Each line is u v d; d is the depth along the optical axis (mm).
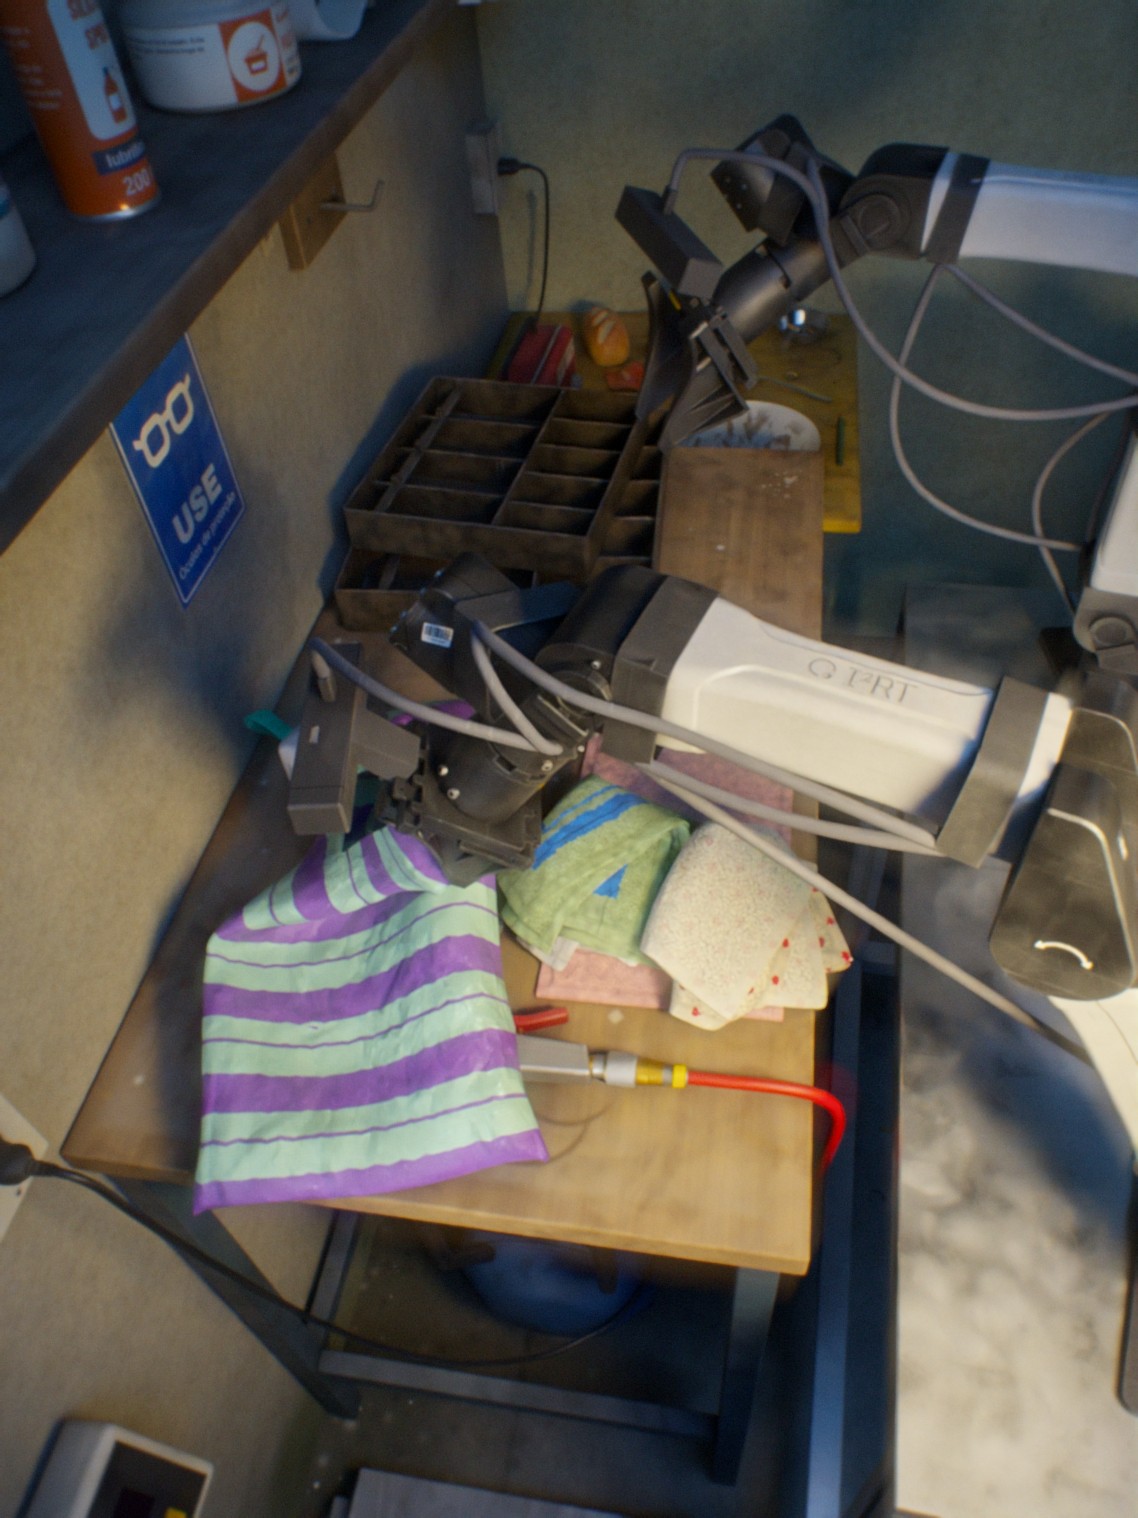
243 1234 1156
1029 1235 744
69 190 583
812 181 799
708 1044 843
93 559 813
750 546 1258
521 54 1682
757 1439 1395
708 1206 760
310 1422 1394
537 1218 763
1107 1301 713
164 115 711
